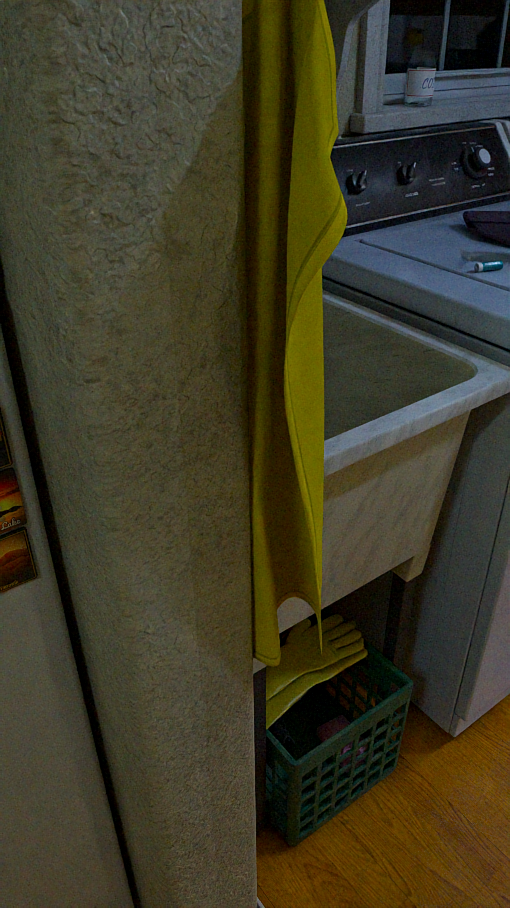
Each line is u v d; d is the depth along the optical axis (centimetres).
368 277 118.5
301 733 145.5
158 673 66.8
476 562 120.2
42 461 63.7
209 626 68.3
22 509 62.7
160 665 66.4
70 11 37.1
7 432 58.8
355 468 88.6
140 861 95.7
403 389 112.2
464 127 155.5
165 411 53.3
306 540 78.4
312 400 59.3
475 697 134.5
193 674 70.2
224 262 50.6
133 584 59.5
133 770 77.6
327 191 45.5
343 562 98.9
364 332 115.6
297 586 83.9
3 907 87.4
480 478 113.1
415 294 111.2
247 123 49.9
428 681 143.1
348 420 125.6
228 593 67.8
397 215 140.4
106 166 42.2
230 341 54.1
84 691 85.3
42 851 87.0
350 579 102.7
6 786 77.8
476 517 116.7
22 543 64.3
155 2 39.6
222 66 43.8
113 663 67.7
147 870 93.6
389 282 114.9
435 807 132.7
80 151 40.9
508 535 112.2
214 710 75.3
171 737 72.7
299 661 127.9
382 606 147.5
